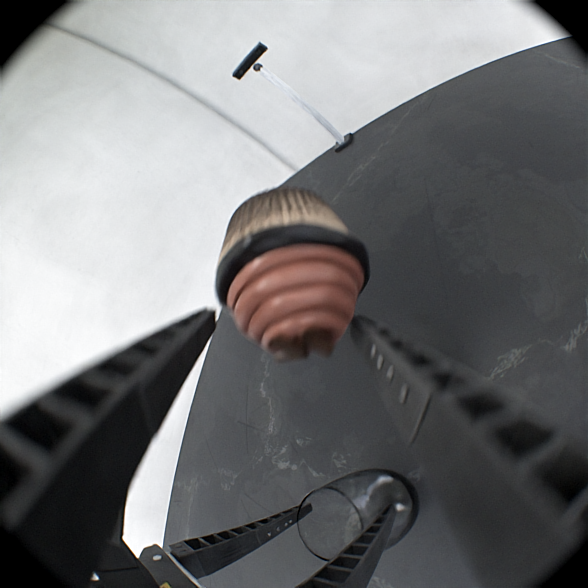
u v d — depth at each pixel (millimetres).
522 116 214
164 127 779
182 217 822
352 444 253
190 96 863
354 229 433
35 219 451
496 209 229
